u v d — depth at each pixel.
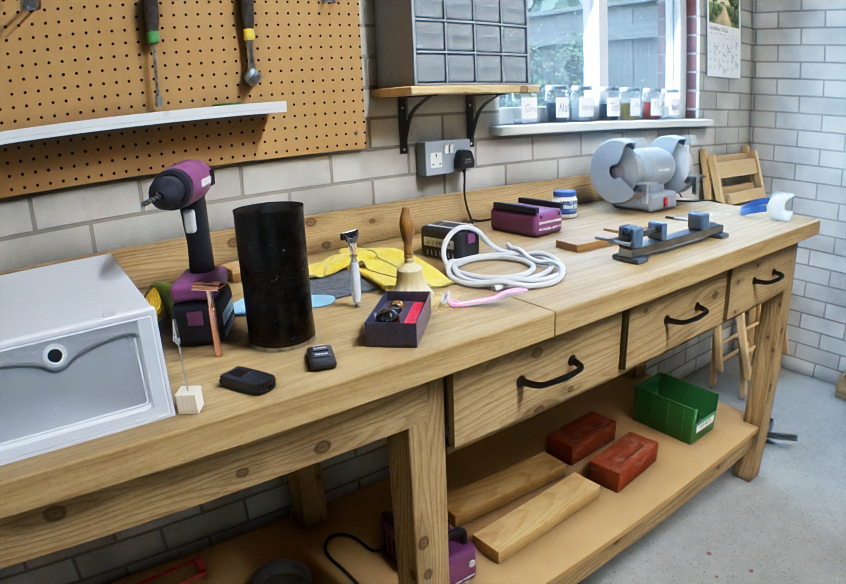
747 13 2.381
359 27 1.354
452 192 1.650
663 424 1.825
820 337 2.490
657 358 2.481
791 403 2.348
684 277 1.187
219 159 1.242
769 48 2.396
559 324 0.982
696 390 1.862
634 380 2.200
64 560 1.229
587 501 1.523
